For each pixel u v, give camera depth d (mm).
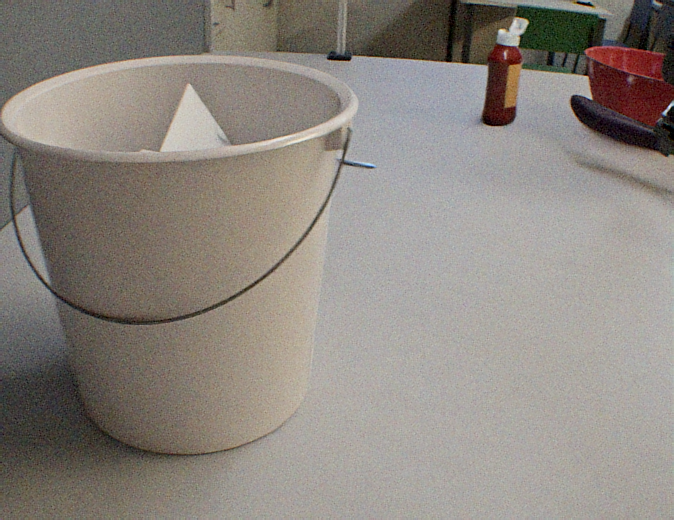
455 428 626
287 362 586
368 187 1088
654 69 1453
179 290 493
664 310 812
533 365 710
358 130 1326
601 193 1118
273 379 580
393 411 643
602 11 3563
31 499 526
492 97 1364
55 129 595
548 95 1635
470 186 1111
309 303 585
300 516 532
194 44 1781
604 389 679
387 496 553
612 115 1150
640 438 617
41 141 576
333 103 586
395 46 4913
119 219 462
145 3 1392
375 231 958
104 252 479
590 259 916
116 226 465
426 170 1161
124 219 462
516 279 861
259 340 546
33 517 510
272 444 599
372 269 868
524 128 1392
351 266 872
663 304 824
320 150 511
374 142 1270
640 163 1259
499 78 1343
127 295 495
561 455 598
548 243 951
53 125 592
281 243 515
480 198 1072
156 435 569
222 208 470
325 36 4917
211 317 512
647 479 572
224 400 559
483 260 900
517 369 704
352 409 643
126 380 541
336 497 550
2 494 527
